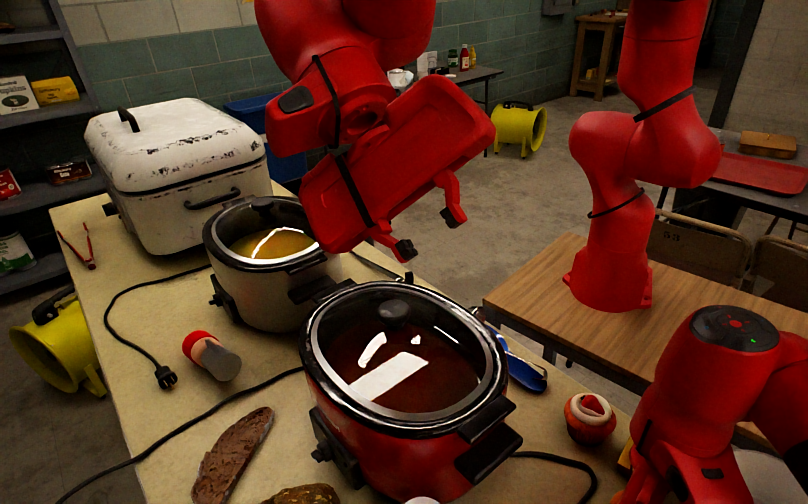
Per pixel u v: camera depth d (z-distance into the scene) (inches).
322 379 23.96
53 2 85.52
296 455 28.30
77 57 90.84
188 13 113.33
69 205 60.55
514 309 38.53
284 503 22.59
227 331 38.22
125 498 63.45
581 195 135.01
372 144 16.65
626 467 25.36
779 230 114.02
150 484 27.13
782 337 17.14
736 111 142.17
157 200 43.73
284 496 23.30
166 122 49.40
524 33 191.56
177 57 115.58
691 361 17.32
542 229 119.57
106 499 63.45
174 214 45.21
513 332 87.69
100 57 105.82
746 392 16.72
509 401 22.00
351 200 17.16
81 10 100.51
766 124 137.53
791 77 129.03
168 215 44.88
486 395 22.39
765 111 136.53
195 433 29.97
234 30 121.39
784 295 65.59
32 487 65.43
